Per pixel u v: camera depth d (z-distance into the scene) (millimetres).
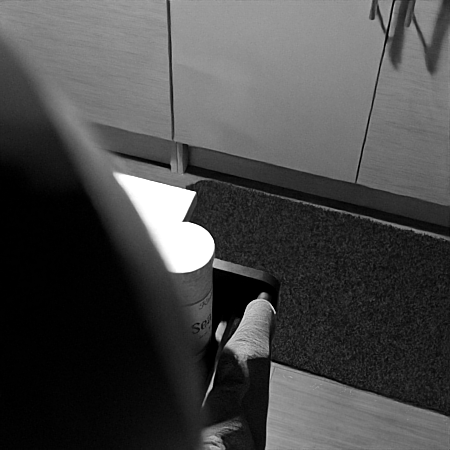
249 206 2153
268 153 2050
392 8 1642
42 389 62
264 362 836
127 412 68
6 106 73
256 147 2048
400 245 2068
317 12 1694
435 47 1666
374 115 1851
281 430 1729
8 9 1964
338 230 2097
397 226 2131
